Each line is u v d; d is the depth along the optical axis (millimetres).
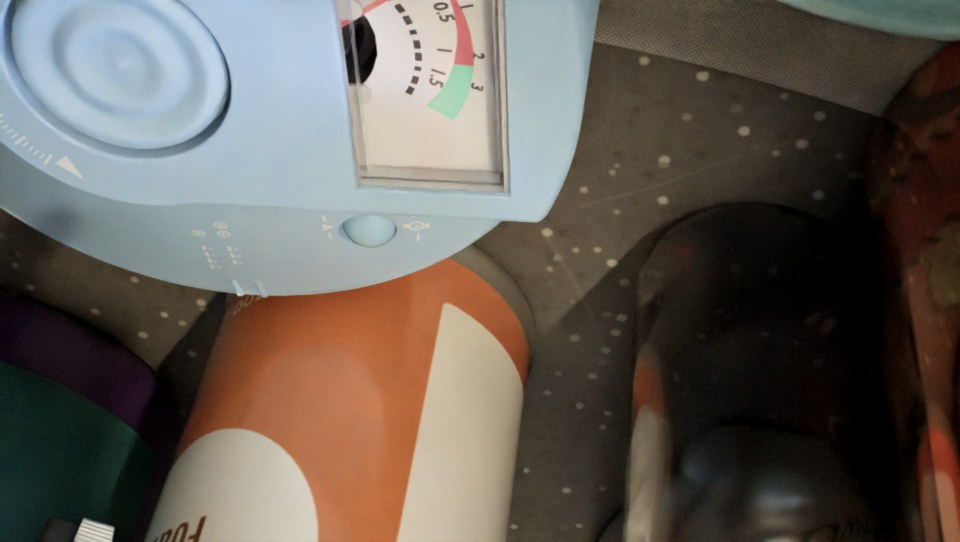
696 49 218
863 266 246
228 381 231
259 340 235
